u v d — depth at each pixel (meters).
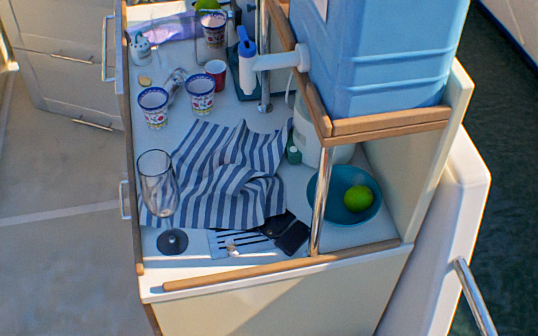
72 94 2.272
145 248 0.931
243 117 1.139
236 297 0.948
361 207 0.943
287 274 0.914
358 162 1.063
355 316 1.148
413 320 1.050
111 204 2.096
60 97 2.318
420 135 0.798
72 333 1.737
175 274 0.900
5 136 2.328
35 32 2.031
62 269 1.898
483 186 0.805
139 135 1.104
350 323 1.174
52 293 1.832
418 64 0.625
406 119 0.678
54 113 2.422
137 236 0.926
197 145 1.084
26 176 2.178
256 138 1.097
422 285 0.983
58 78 2.216
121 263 1.924
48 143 2.300
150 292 0.876
